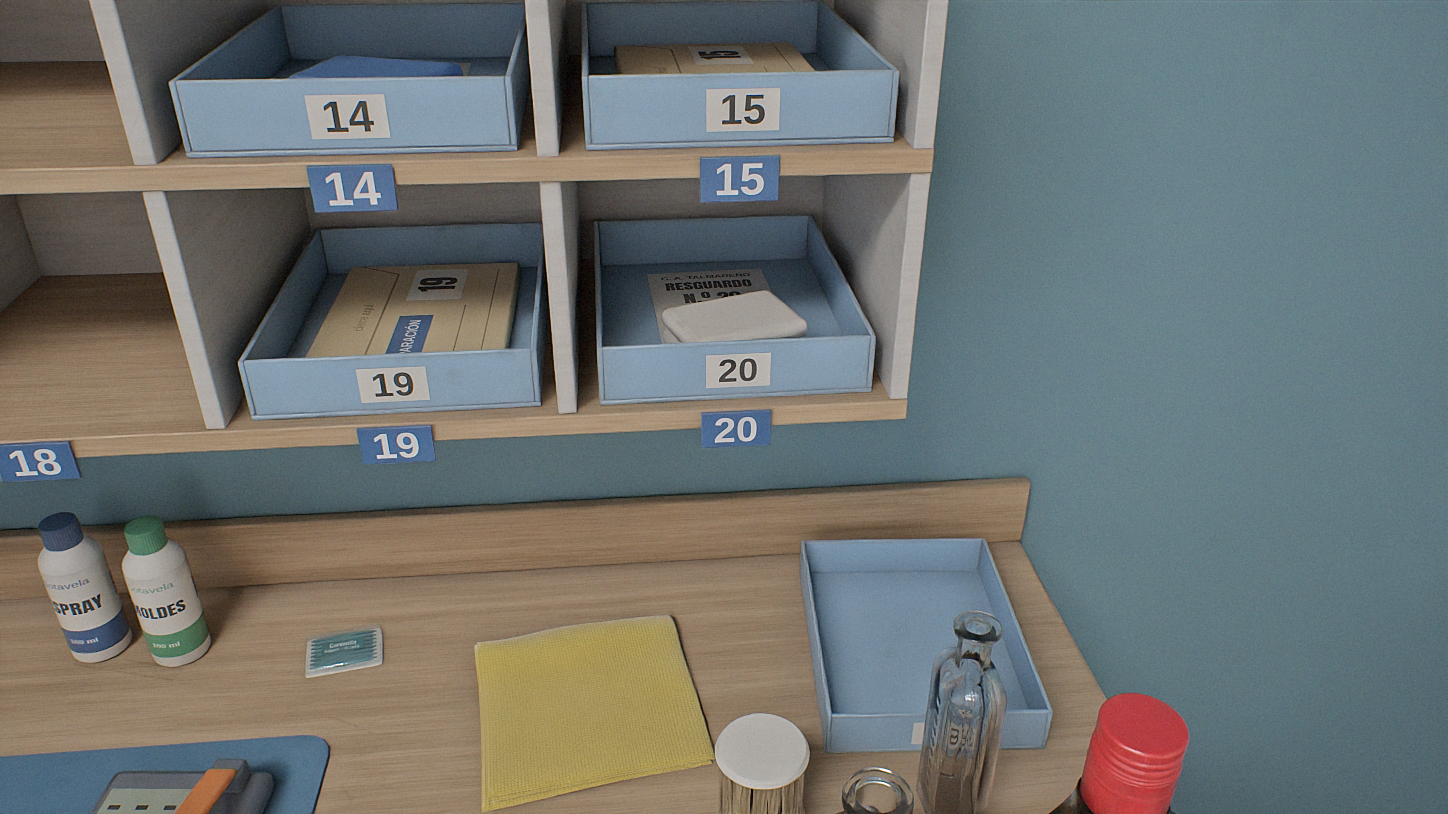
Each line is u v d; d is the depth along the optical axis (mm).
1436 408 927
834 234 725
